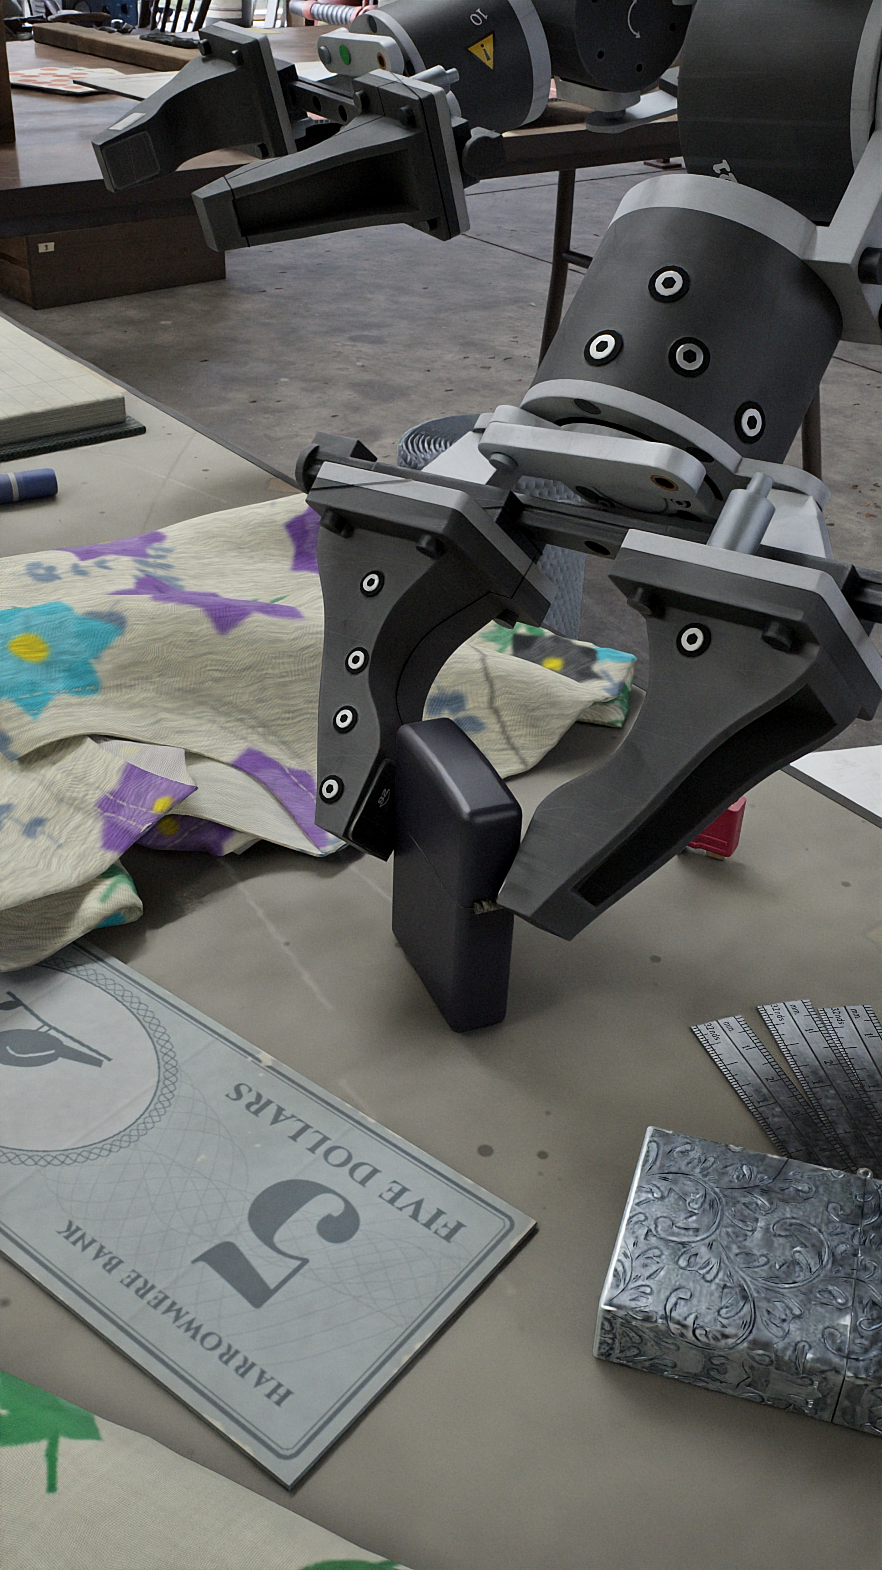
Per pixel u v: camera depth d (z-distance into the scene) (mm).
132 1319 244
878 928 342
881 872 360
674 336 286
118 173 530
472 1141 282
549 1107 290
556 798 280
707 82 311
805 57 295
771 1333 230
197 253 3537
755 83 304
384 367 3064
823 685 266
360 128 465
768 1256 243
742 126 310
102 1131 279
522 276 3740
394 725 315
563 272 2135
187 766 368
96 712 363
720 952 332
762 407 291
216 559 475
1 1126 279
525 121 544
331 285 3601
